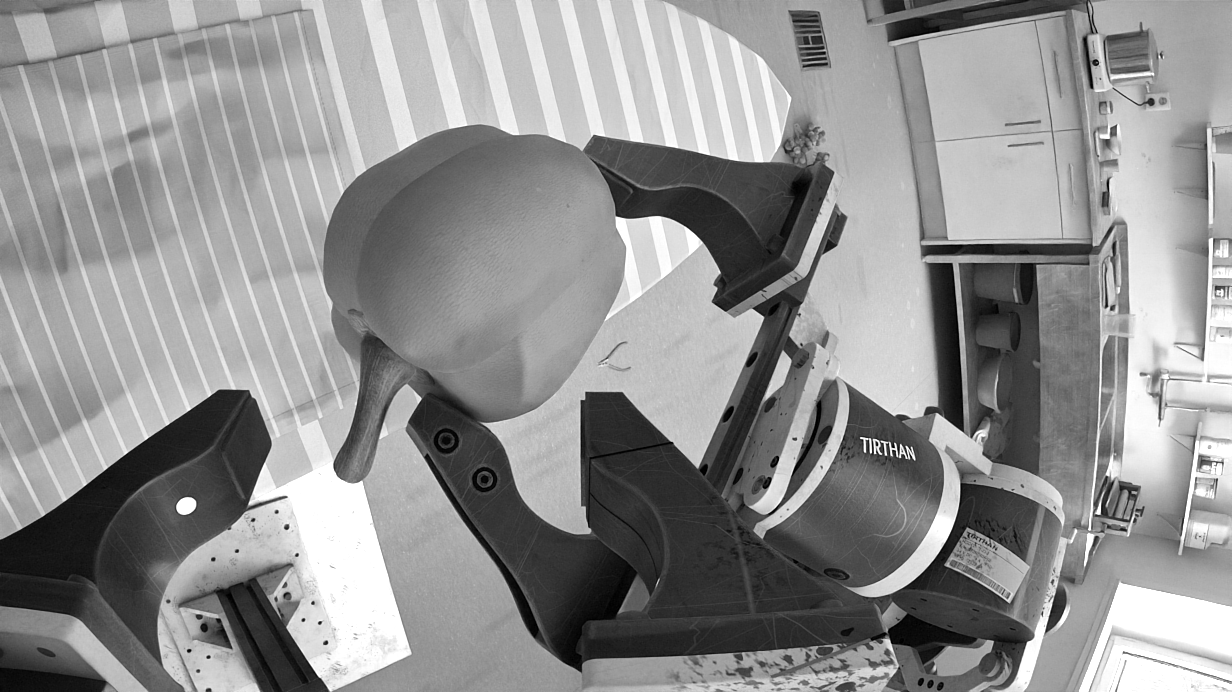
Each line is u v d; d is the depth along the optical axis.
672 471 0.126
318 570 0.901
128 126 0.375
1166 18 2.307
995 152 2.700
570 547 0.163
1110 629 2.978
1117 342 2.995
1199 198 2.360
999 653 0.212
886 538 0.183
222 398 0.139
